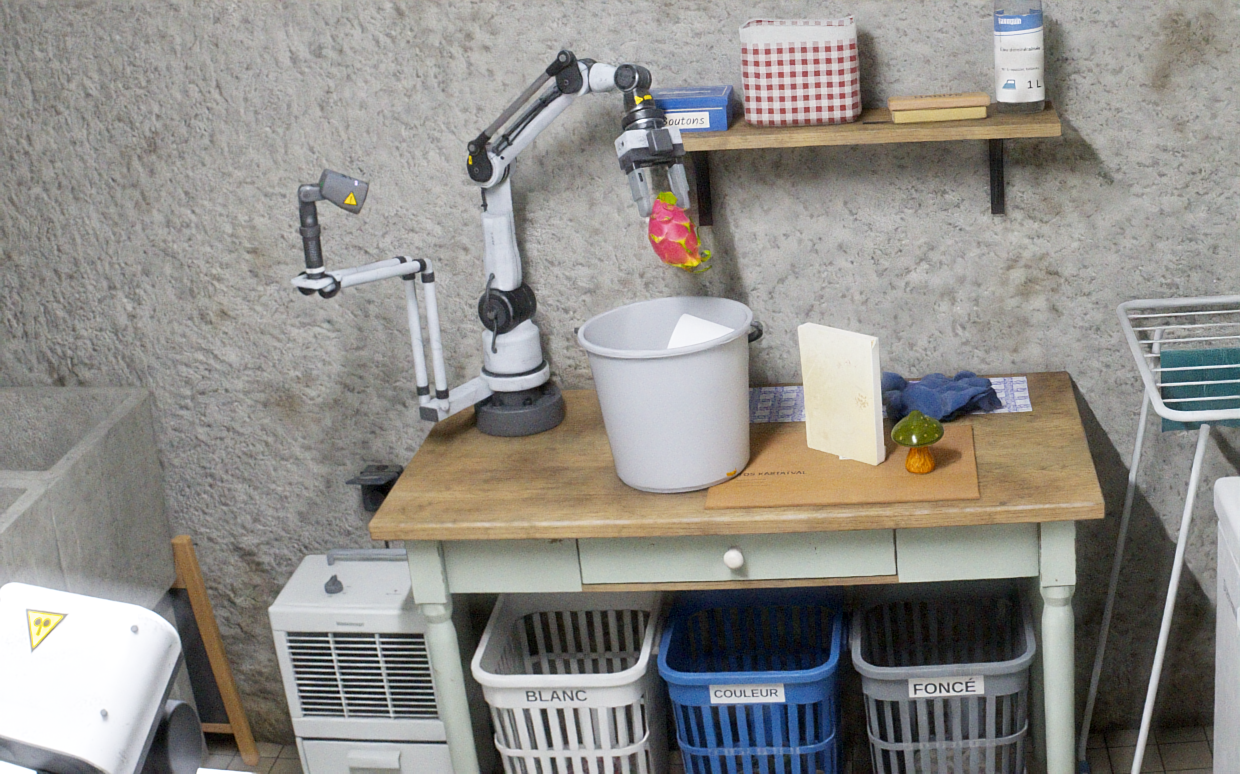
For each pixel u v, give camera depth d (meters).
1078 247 3.128
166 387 3.085
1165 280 3.154
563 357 3.119
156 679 0.794
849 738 3.342
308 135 2.992
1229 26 3.053
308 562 3.045
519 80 2.996
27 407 2.863
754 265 3.099
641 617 3.029
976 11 3.020
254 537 3.163
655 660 2.932
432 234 3.049
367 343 3.091
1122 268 3.144
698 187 3.009
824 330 2.751
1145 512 3.264
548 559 2.634
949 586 3.066
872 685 2.728
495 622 2.859
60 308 3.039
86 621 0.797
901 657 3.087
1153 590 3.304
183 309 3.054
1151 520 3.267
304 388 3.102
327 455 3.135
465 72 2.986
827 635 3.282
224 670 3.088
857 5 3.003
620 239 3.074
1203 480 3.254
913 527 2.590
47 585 2.404
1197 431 3.226
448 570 2.629
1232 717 2.416
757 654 3.070
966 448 2.808
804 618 3.061
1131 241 3.134
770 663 3.291
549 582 2.643
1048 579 2.669
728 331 2.692
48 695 0.763
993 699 2.737
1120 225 3.125
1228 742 2.454
